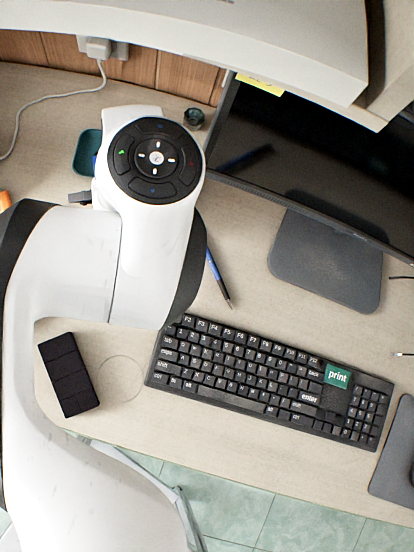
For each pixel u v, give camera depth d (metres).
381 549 1.497
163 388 0.737
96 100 0.727
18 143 0.736
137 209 0.322
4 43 0.666
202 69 0.618
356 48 0.148
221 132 0.478
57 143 0.734
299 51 0.150
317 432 0.731
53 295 0.373
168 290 0.368
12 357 0.328
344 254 0.714
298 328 0.735
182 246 0.358
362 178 0.445
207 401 0.735
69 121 0.731
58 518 0.273
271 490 0.750
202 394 0.728
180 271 0.366
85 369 0.732
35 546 0.277
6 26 0.176
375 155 0.385
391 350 0.730
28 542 0.283
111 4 0.152
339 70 0.149
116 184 0.315
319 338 0.734
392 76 0.143
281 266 0.720
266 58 0.161
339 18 0.147
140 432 0.753
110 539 0.264
